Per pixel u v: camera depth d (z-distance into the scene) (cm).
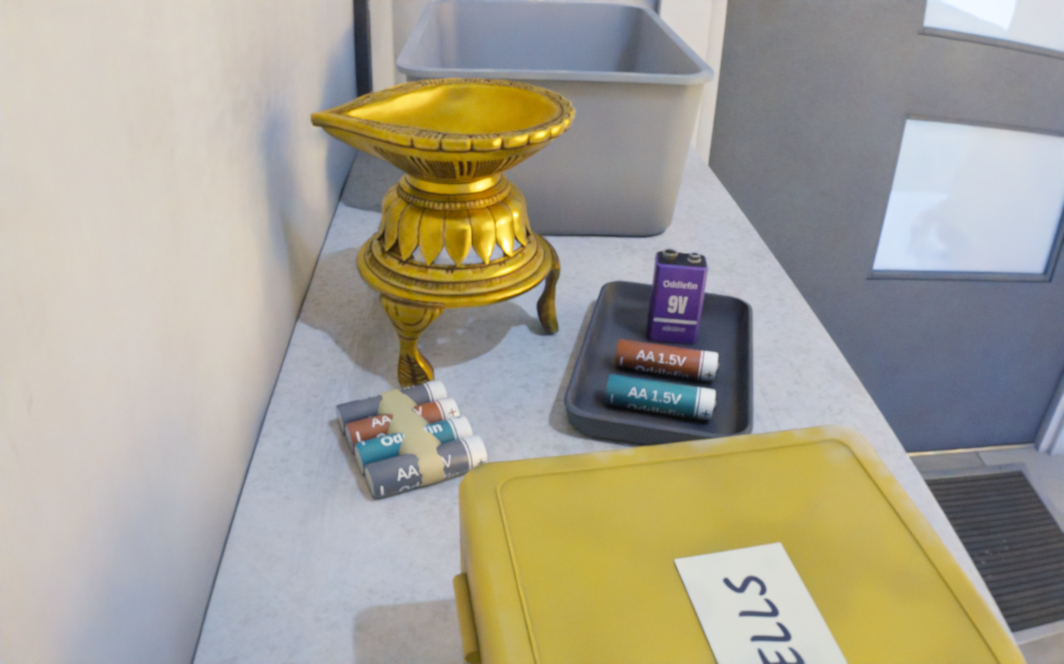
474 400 38.4
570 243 53.4
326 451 34.9
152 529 22.8
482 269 37.1
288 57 41.3
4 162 14.6
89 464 18.7
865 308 127.2
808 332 44.4
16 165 15.1
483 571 17.3
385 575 29.0
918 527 18.3
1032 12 103.0
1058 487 135.6
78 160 18.1
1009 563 119.3
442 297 36.5
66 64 17.1
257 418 35.8
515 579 17.0
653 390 36.5
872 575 17.0
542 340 43.1
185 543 25.6
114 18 19.6
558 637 15.7
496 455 35.1
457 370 40.5
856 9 101.9
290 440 35.5
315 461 34.3
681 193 61.7
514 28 71.1
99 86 19.0
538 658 15.2
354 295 46.8
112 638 19.2
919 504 32.3
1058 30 104.3
